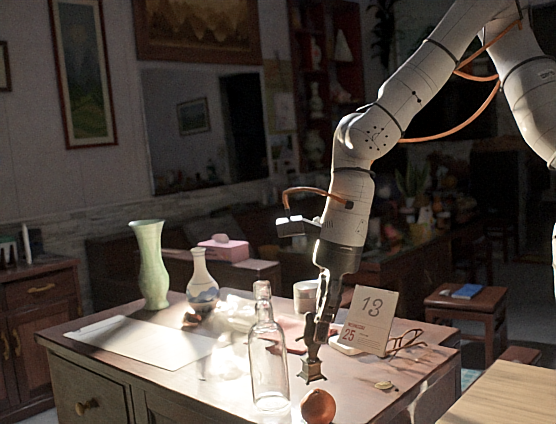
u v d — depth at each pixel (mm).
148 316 1477
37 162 3107
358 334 1060
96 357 1208
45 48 3116
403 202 3994
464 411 860
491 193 4781
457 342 1248
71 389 1351
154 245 1514
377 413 875
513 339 3117
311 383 1003
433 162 5468
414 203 3930
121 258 3276
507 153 4680
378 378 999
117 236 3344
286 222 872
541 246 5279
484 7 828
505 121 5030
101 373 1239
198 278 1447
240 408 929
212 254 2178
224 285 2144
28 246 2684
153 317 1465
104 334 1352
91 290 3370
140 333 1341
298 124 4767
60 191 3216
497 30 880
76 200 3292
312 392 855
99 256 3242
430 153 5490
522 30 876
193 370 1102
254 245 4106
